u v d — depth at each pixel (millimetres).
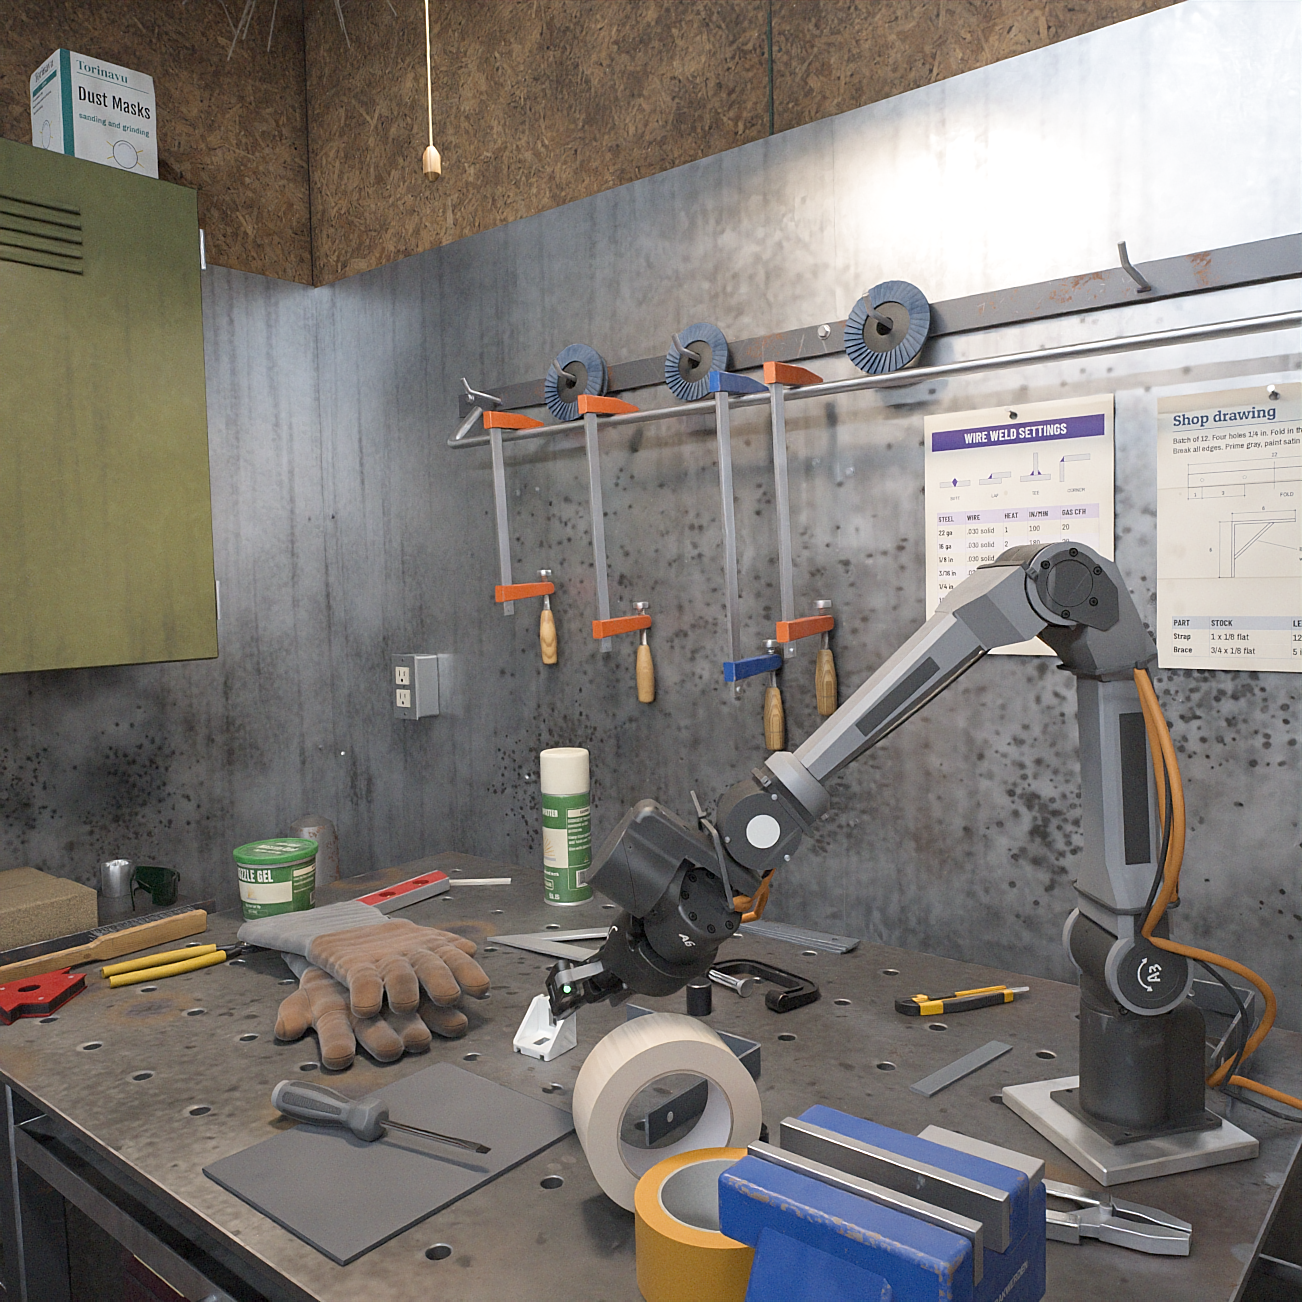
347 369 2007
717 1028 1022
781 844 758
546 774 1419
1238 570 1076
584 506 1645
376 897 1419
